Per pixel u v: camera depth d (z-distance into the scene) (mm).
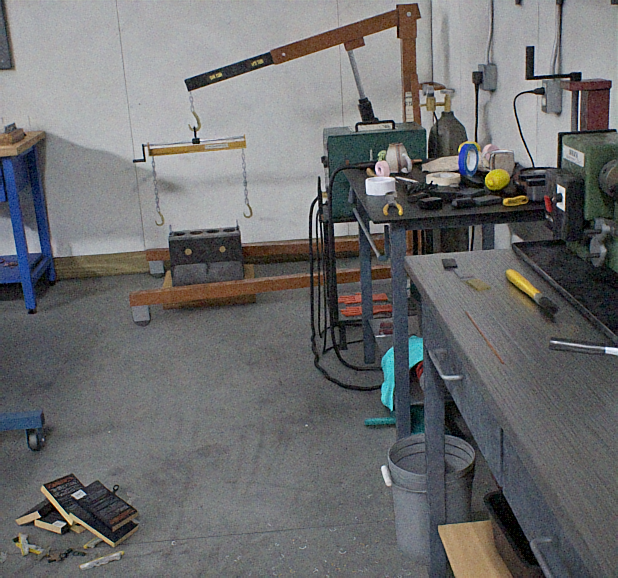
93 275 5282
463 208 2741
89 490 2705
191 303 4633
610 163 1861
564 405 1323
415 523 2392
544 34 3101
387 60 5027
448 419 3247
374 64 5028
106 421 3402
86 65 4911
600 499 1075
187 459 3078
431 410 2197
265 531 2629
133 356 4031
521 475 1340
